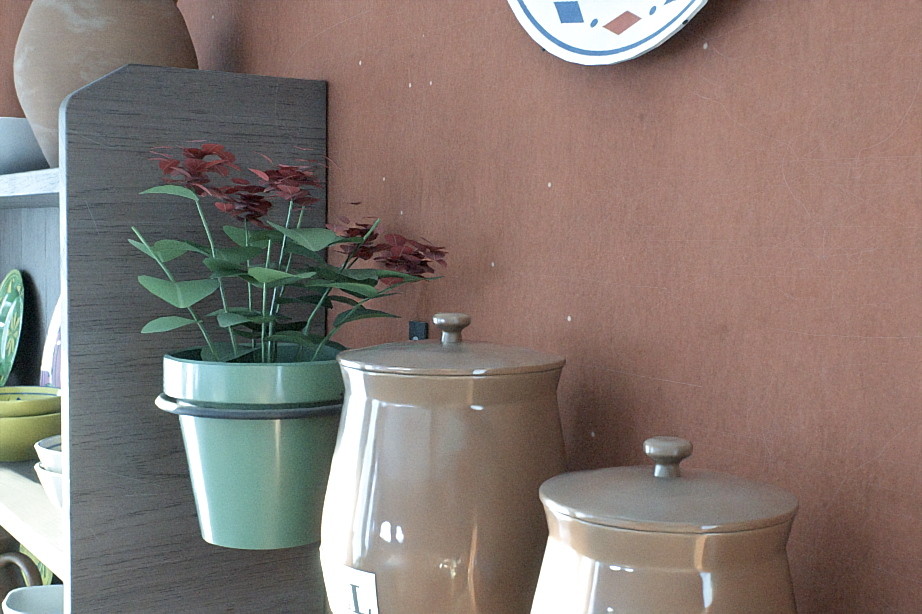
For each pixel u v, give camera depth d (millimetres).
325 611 1034
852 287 564
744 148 618
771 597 486
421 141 881
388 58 917
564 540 502
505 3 789
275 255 982
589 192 722
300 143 988
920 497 536
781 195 598
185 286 794
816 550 586
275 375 752
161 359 933
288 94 979
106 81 894
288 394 756
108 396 911
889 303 547
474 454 605
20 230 1831
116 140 901
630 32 658
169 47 1077
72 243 888
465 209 835
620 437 705
